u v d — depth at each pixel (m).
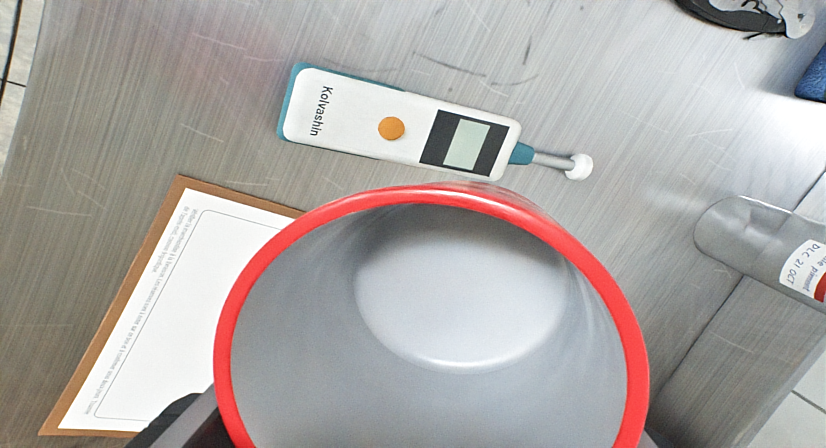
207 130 0.344
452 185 0.111
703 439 0.543
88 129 0.326
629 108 0.432
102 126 0.327
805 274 0.415
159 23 0.314
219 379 0.110
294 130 0.337
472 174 0.388
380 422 0.150
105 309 0.374
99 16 0.305
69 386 0.387
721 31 0.427
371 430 0.144
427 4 0.352
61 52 0.307
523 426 0.143
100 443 0.417
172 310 0.384
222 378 0.110
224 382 0.110
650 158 0.459
